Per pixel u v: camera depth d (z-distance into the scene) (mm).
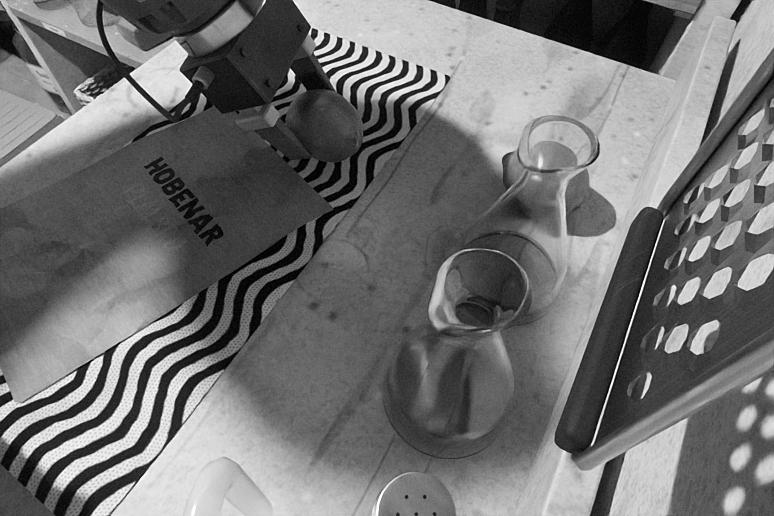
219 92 354
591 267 382
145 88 485
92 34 1163
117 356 332
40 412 311
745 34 450
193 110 467
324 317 353
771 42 351
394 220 403
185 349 336
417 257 383
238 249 379
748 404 165
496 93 493
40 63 1374
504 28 555
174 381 324
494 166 438
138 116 463
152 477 293
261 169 425
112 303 352
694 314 105
